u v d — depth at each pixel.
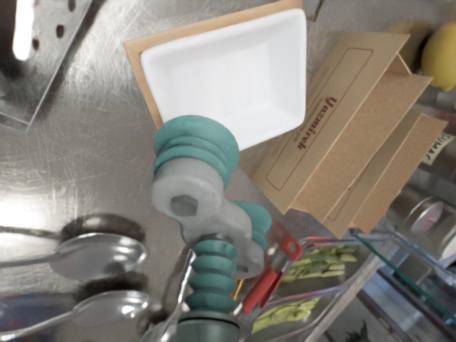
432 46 0.268
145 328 0.340
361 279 0.671
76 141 0.179
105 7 0.147
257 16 0.154
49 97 0.158
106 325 0.300
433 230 0.432
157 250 0.272
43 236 0.205
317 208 0.277
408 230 0.356
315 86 0.239
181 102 0.174
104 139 0.186
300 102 0.189
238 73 0.183
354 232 0.481
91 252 0.232
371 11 0.232
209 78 0.175
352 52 0.215
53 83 0.155
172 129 0.080
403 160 0.314
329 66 0.231
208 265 0.074
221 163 0.074
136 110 0.186
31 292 0.229
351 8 0.221
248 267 0.099
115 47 0.160
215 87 0.180
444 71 0.269
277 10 0.157
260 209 0.110
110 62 0.163
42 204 0.191
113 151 0.194
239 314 0.402
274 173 0.252
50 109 0.162
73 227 0.213
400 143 0.258
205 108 0.183
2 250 0.196
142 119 0.191
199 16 0.172
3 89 0.120
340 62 0.222
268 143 0.262
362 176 0.292
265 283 0.381
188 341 0.058
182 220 0.078
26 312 0.238
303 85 0.181
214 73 0.174
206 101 0.182
